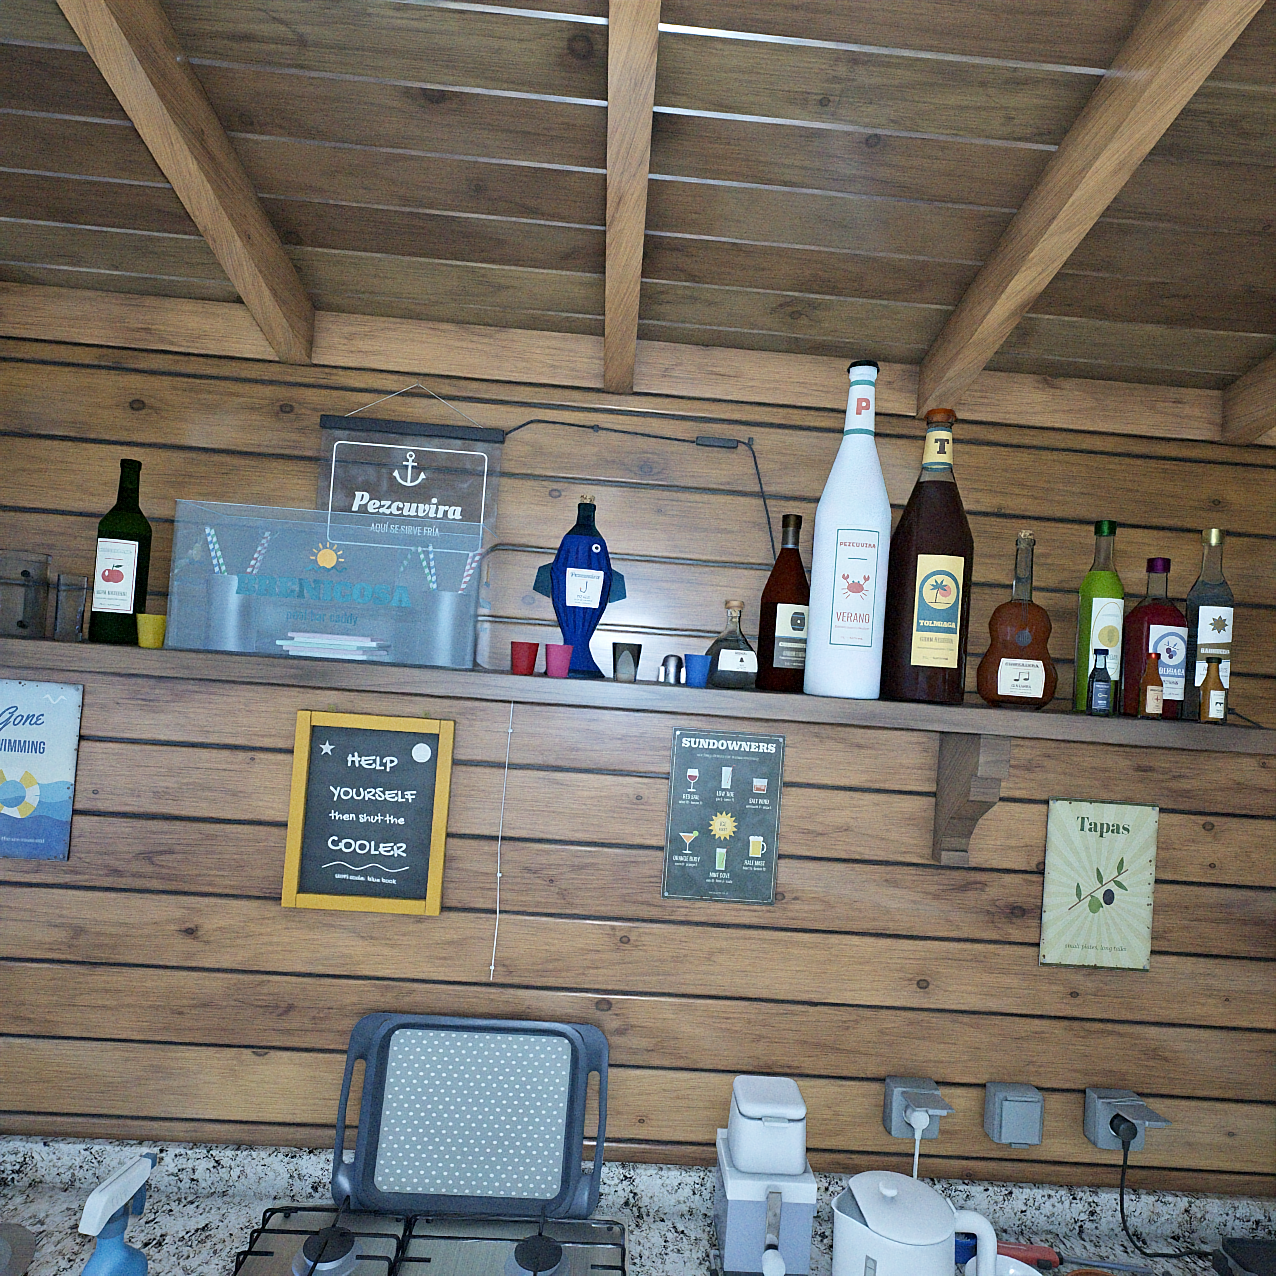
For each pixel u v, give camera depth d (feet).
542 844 4.695
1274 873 4.869
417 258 4.244
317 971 4.630
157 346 4.650
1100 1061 4.808
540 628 4.709
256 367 4.669
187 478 4.640
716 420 4.795
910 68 3.102
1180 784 4.854
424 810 4.647
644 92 2.930
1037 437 4.852
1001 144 3.394
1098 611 4.517
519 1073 4.609
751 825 4.731
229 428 4.653
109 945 4.585
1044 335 4.521
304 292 4.522
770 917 4.738
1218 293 4.139
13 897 4.567
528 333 4.739
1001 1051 4.784
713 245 4.024
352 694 4.661
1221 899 4.851
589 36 3.057
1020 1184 4.748
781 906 4.742
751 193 3.706
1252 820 4.871
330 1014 4.628
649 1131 4.691
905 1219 3.545
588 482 4.758
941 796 4.701
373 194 3.847
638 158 3.201
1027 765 4.817
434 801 4.612
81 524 4.613
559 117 3.392
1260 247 3.838
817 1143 4.730
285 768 4.639
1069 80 3.112
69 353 4.627
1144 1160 4.808
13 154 3.759
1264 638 4.888
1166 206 3.644
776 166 3.559
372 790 4.635
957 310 4.324
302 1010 4.622
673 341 4.764
